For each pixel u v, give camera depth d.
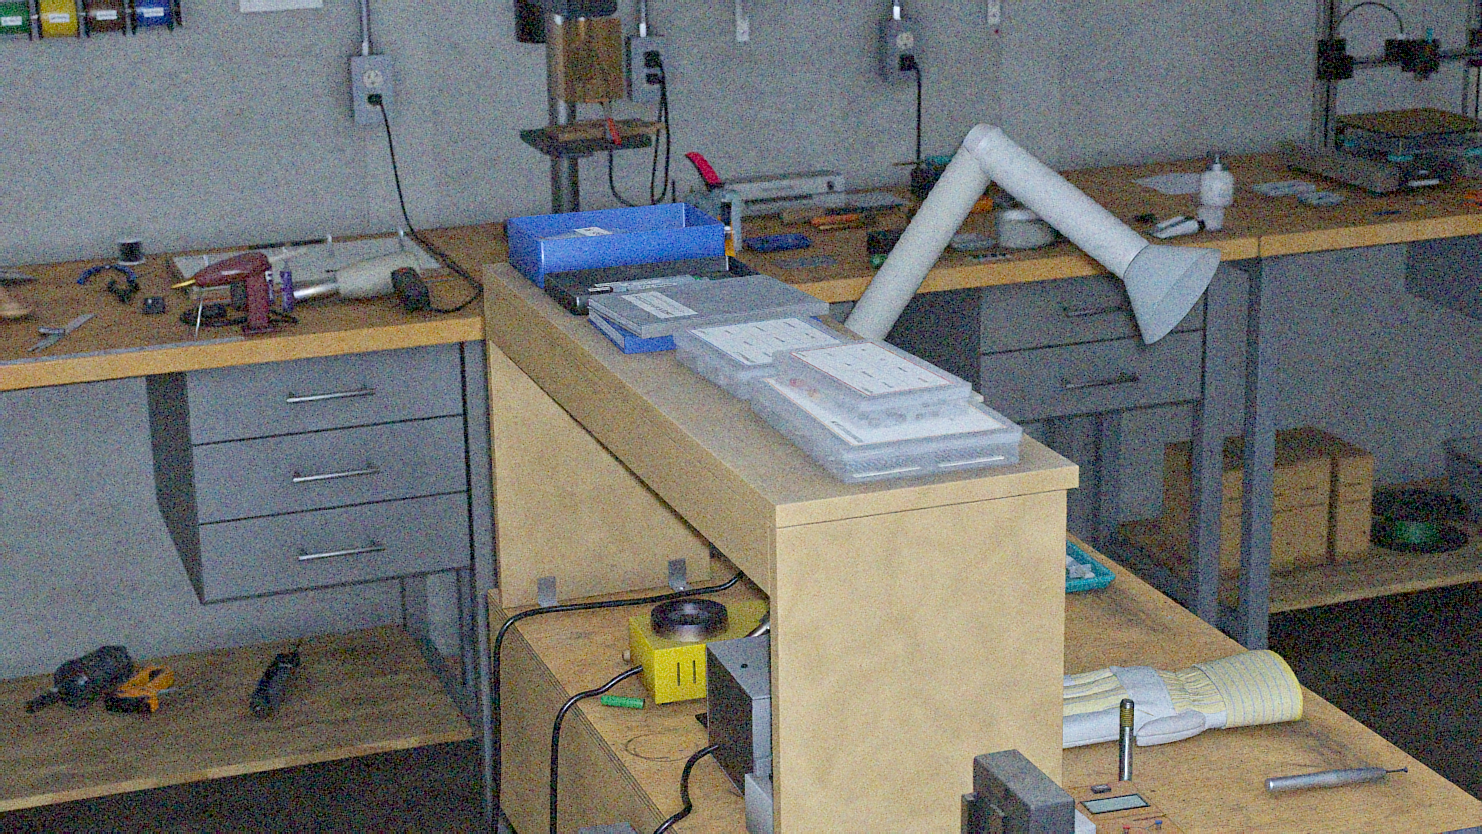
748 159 4.693
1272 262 4.380
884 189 4.772
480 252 4.320
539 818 2.725
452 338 3.876
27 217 4.283
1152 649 2.623
